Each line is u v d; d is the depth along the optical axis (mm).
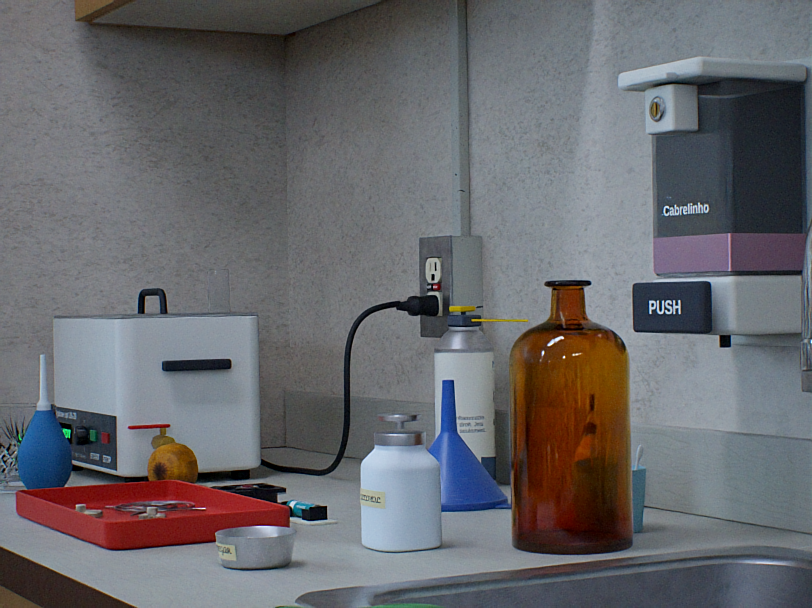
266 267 2401
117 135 2297
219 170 2368
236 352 1952
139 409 1896
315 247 2338
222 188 2370
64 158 2261
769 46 1509
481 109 1945
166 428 1911
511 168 1890
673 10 1630
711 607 1313
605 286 1736
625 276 1705
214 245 2363
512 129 1887
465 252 1937
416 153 2082
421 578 1253
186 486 1712
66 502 1688
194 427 1927
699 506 1578
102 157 2287
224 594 1198
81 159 2273
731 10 1554
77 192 2270
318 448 2298
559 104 1804
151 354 1903
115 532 1415
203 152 2356
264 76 2401
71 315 2055
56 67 2257
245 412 1957
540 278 1842
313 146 2339
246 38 2388
